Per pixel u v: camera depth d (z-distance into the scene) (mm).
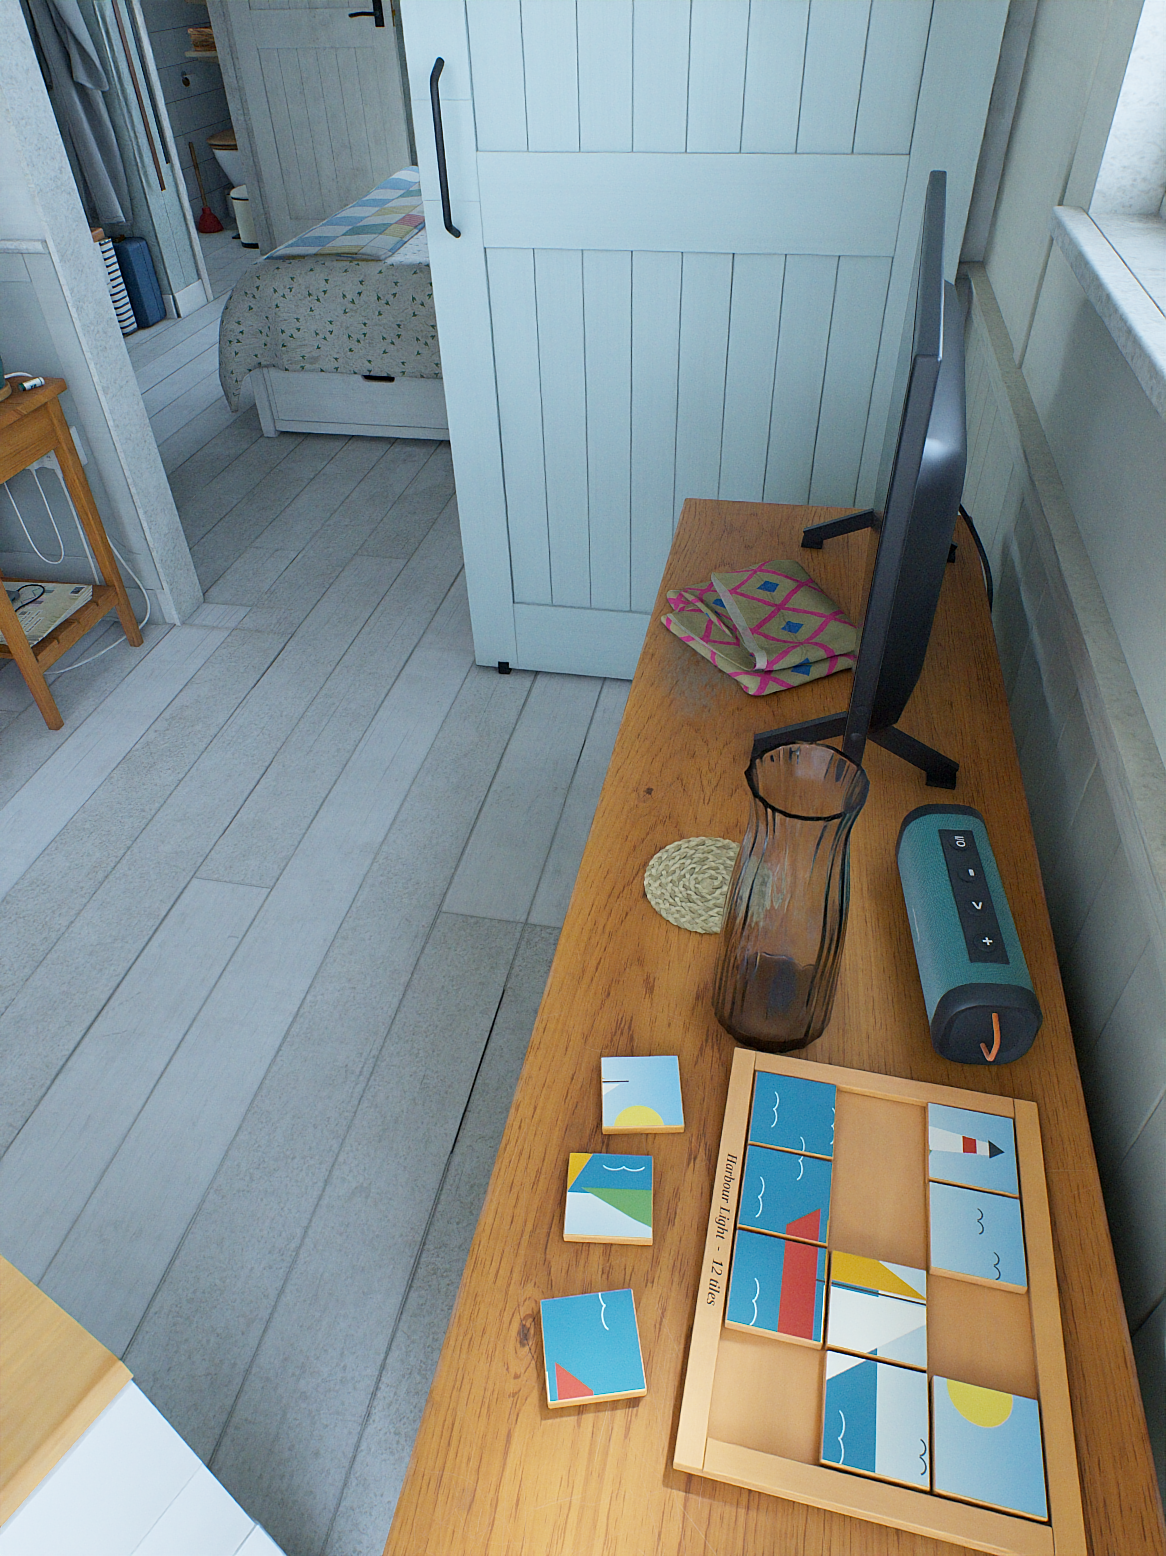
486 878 1807
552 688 2247
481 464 1981
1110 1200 670
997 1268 539
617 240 1674
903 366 763
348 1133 1434
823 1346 519
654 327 1759
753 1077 640
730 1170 586
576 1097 637
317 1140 1427
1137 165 1000
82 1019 1596
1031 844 798
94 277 2052
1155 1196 603
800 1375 509
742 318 1721
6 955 1699
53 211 1923
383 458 3232
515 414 1911
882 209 1570
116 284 4141
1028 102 1414
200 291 4565
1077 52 1158
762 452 1863
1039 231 1251
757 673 958
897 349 1695
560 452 1942
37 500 2337
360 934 1715
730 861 788
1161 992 626
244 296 3083
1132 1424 493
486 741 2108
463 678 2285
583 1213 571
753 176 1576
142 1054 1543
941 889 676
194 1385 1191
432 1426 500
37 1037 1572
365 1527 1081
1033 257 1269
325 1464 1127
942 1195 570
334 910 1758
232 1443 1144
